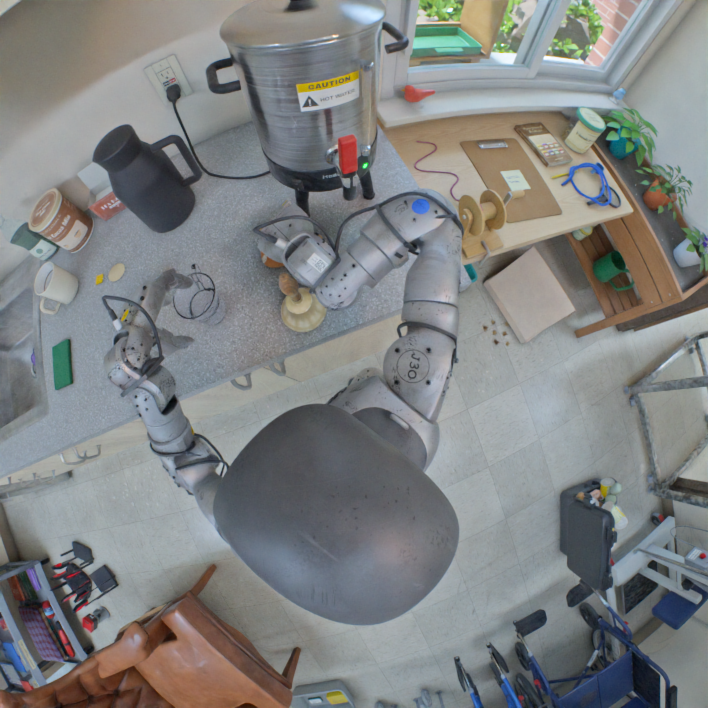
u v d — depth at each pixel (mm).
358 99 331
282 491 133
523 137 830
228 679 770
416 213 342
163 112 503
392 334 1038
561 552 1291
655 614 828
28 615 945
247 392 1037
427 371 321
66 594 1207
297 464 140
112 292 578
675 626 687
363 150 419
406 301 357
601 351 1467
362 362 1467
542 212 784
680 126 630
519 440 1401
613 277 1259
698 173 658
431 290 333
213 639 849
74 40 244
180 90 460
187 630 817
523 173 807
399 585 122
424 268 339
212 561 1306
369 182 552
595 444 1386
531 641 1191
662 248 813
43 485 1112
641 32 488
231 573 1297
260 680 816
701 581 684
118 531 1315
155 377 339
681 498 1037
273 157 437
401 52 574
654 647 935
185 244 592
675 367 1445
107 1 219
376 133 458
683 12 349
